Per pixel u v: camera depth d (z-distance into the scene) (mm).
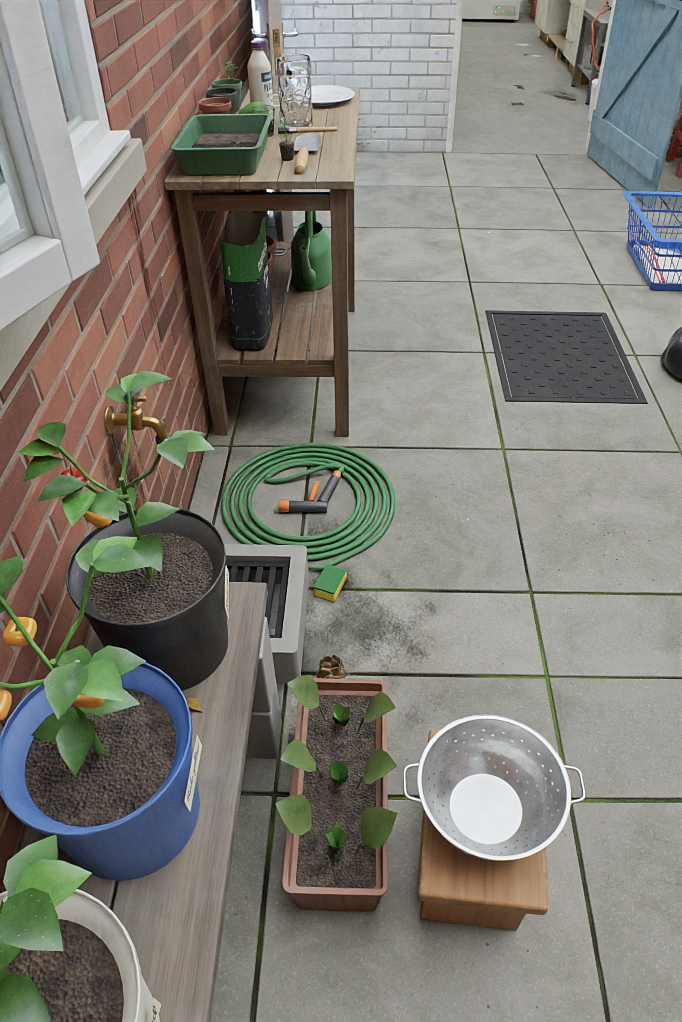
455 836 1240
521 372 2735
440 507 2213
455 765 1331
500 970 1316
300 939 1359
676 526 2148
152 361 1820
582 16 5446
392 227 3715
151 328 1805
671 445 2423
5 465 1079
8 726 962
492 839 1250
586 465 2350
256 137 2022
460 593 1971
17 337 1019
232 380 2713
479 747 1341
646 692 1742
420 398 2621
